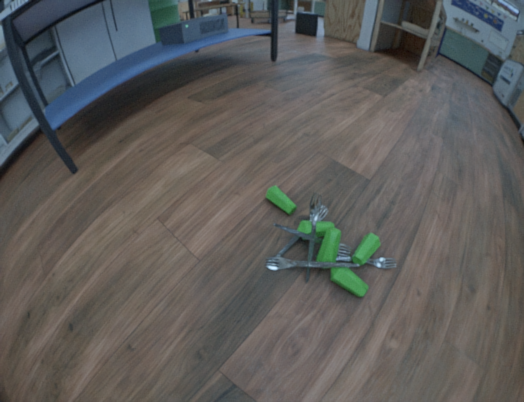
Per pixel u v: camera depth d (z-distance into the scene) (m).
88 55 0.834
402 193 0.598
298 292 0.445
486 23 1.806
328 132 0.736
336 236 0.427
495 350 0.345
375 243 0.465
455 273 0.466
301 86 0.958
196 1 3.397
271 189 0.533
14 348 0.266
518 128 1.319
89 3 0.435
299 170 0.624
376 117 0.830
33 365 0.268
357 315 0.421
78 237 0.491
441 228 0.538
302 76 1.044
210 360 0.368
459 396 0.303
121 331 0.377
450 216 0.564
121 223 0.519
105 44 0.885
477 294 0.433
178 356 0.366
